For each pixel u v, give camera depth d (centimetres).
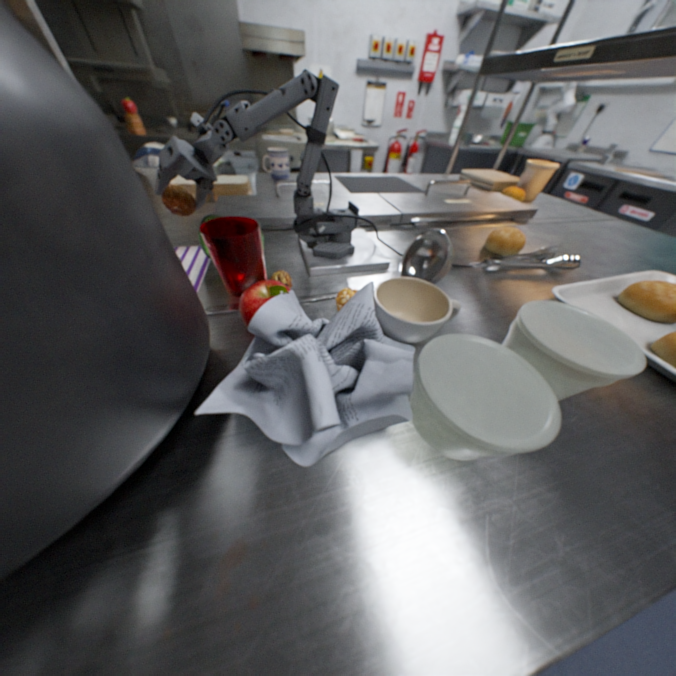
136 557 16.2
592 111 230.5
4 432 9.4
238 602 15.0
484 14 194.2
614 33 210.0
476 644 14.4
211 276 41.5
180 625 14.3
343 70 214.7
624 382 29.7
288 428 20.2
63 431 11.2
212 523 17.7
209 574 15.8
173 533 17.2
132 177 14.8
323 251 44.3
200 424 22.9
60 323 10.1
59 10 159.5
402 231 61.8
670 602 77.2
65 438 11.4
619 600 16.1
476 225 68.3
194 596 15.1
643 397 28.2
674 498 20.7
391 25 202.6
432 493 19.9
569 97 227.9
